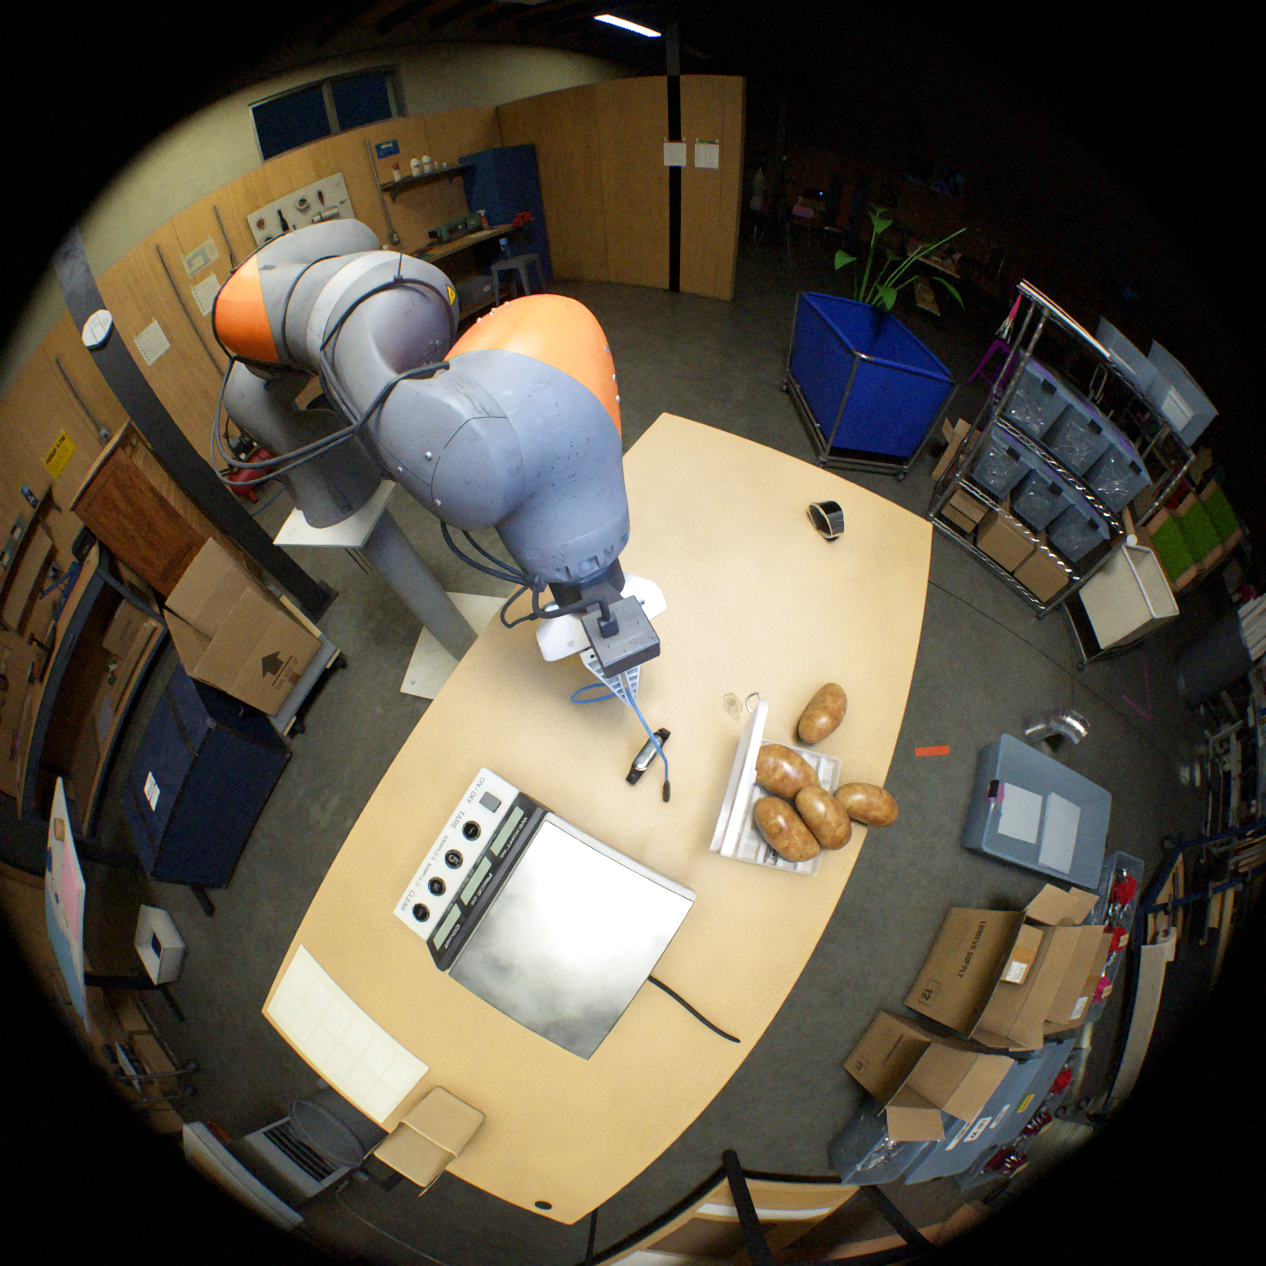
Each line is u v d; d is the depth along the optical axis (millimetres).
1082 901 642
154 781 867
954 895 1071
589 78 1930
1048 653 1476
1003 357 2284
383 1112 268
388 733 1483
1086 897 637
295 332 222
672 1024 379
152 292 741
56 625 835
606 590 315
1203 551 923
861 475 2020
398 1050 339
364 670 1612
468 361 197
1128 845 896
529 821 442
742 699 577
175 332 1138
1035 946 639
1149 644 1402
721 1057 348
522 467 217
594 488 265
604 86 1427
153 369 1132
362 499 787
